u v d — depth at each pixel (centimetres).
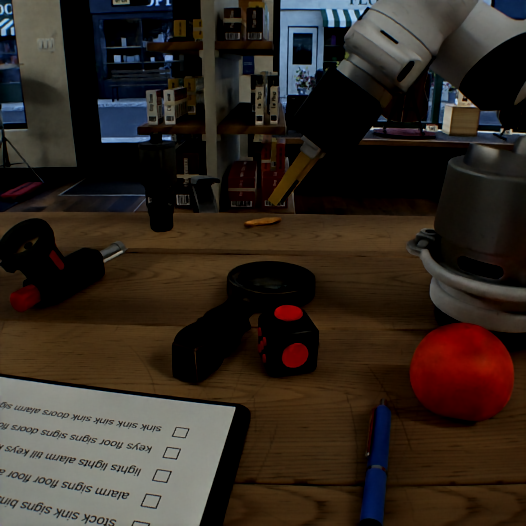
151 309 39.4
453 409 25.2
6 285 43.5
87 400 27.9
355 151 374.3
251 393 29.4
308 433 26.2
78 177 456.6
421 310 39.2
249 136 418.7
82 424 26.0
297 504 21.8
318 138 50.0
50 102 434.6
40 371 31.3
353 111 48.4
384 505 20.9
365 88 49.7
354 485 23.0
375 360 32.6
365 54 44.4
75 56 415.8
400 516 21.0
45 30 409.8
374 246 52.8
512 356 32.8
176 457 23.9
